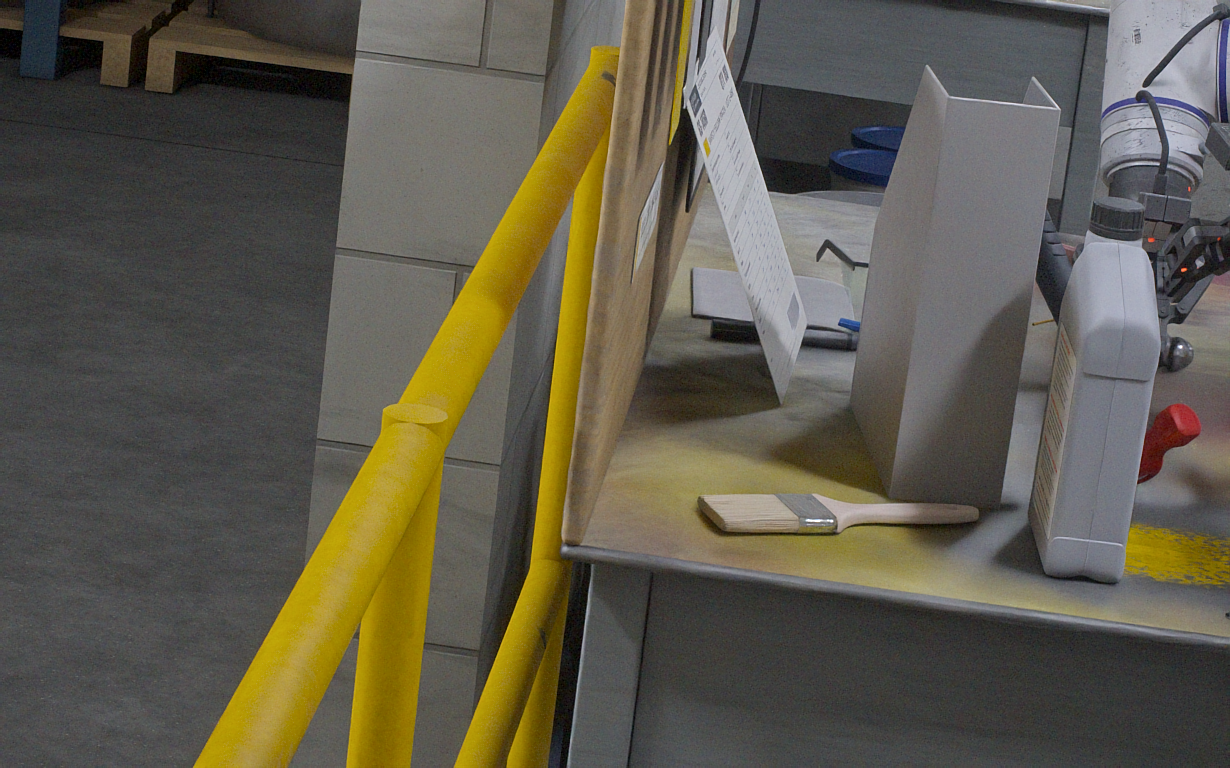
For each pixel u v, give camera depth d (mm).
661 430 2943
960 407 2821
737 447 2923
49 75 7952
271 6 7994
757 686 2690
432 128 3654
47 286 6402
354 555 2072
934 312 2798
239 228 6934
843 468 2902
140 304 6362
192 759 4474
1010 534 2790
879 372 2940
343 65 7892
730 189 3054
